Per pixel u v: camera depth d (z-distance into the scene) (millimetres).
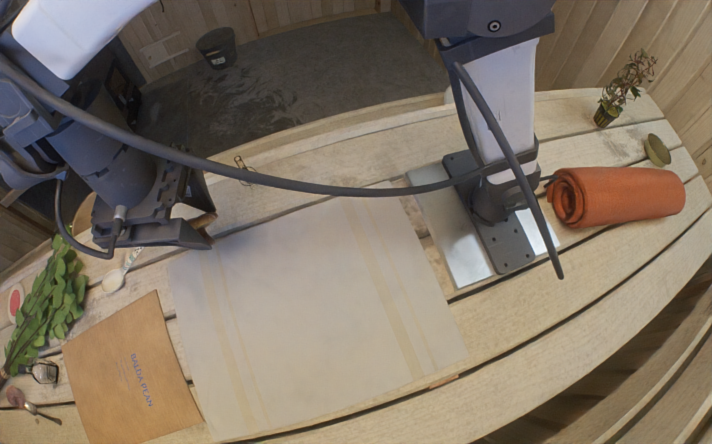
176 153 117
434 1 97
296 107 1752
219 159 1041
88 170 164
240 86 1846
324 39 2001
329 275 426
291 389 378
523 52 145
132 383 368
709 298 264
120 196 202
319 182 481
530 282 422
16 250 1110
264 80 1854
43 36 64
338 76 1841
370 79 1825
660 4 372
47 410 339
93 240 224
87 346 385
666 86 521
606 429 200
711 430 83
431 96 1125
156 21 1504
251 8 1789
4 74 61
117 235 204
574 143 511
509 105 198
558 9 783
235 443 1030
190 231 262
